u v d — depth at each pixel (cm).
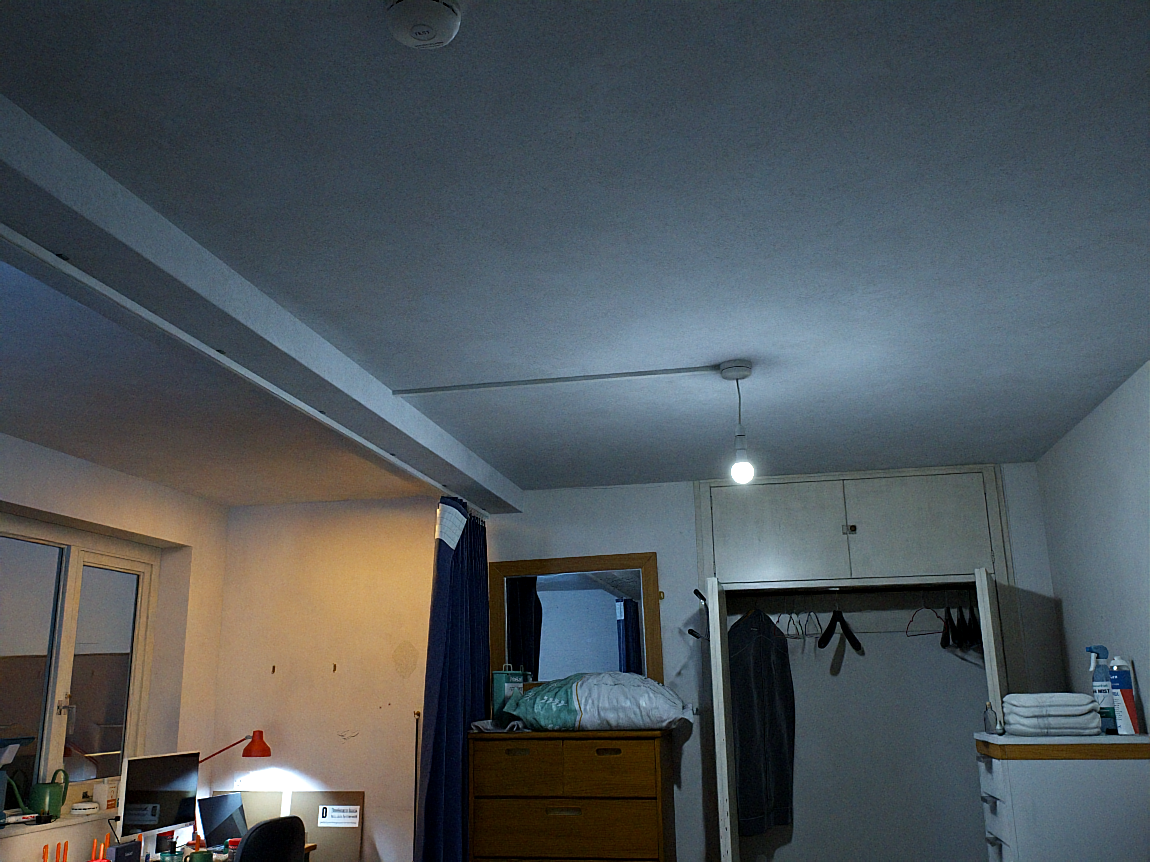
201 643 487.0
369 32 149.6
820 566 451.6
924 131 178.8
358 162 186.0
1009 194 202.3
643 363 303.0
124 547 460.2
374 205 202.4
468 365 302.1
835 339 284.9
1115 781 298.3
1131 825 294.8
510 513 488.8
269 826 372.8
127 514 437.6
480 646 451.4
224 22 146.8
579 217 209.0
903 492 452.1
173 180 191.3
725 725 390.0
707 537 464.9
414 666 480.1
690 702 450.7
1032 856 298.0
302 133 176.1
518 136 178.2
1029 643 428.7
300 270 232.7
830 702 495.7
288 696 489.1
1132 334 284.9
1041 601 431.7
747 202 203.8
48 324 263.5
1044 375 321.4
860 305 259.8
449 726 402.7
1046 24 150.4
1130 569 335.9
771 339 284.0
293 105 167.7
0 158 161.8
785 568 454.5
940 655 490.8
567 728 412.8
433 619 399.8
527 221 210.4
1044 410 362.5
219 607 504.8
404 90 164.1
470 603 449.7
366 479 459.1
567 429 377.6
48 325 264.2
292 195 197.8
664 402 344.4
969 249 227.6
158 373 304.6
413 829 461.8
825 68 160.1
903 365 309.0
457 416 357.4
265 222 208.9
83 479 411.0
